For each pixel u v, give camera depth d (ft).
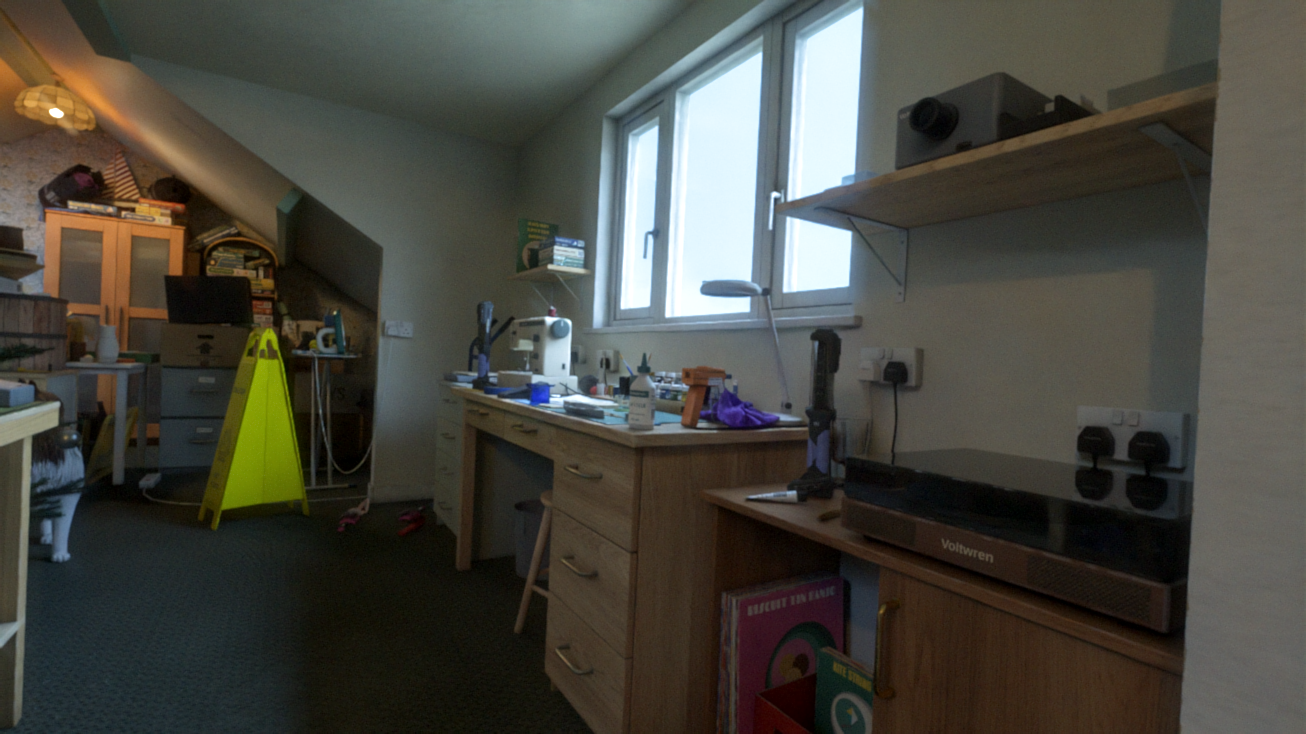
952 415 4.189
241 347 13.195
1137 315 3.303
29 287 15.618
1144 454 3.091
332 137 10.551
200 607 6.442
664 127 8.040
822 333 4.023
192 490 11.414
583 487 4.617
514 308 12.187
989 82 3.036
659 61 7.704
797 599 4.285
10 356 5.928
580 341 9.443
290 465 9.873
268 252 18.155
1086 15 3.567
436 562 8.157
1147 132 2.563
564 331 6.957
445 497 9.239
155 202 15.681
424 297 11.474
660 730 4.156
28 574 7.099
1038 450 3.708
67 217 14.744
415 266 11.367
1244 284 1.406
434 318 11.587
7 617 4.308
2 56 12.019
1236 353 1.413
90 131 16.066
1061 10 3.684
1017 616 2.356
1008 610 2.344
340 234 11.995
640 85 8.102
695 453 4.237
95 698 4.741
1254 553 1.376
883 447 4.657
